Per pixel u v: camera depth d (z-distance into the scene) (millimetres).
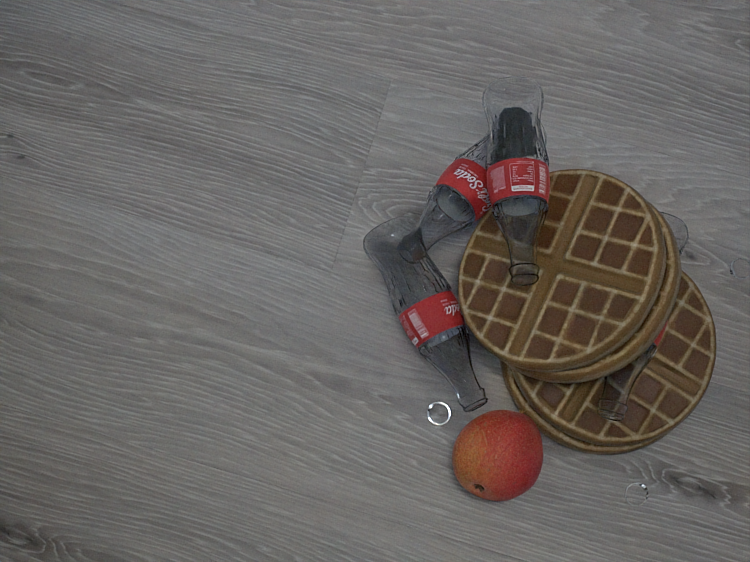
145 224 1058
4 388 1022
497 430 951
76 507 998
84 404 1019
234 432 1015
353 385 1026
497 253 995
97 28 1103
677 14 1113
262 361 1030
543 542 996
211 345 1033
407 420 1019
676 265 932
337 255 1053
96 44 1099
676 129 1085
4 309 1038
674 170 1076
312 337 1035
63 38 1100
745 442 1018
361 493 1004
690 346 999
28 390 1022
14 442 1011
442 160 1076
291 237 1057
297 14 1108
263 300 1043
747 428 1021
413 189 1069
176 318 1038
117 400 1020
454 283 1048
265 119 1083
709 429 1020
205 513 998
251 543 993
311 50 1100
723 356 1036
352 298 1044
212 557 990
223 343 1033
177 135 1078
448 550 994
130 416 1017
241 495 1002
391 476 1008
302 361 1030
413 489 1005
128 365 1028
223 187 1067
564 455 1014
